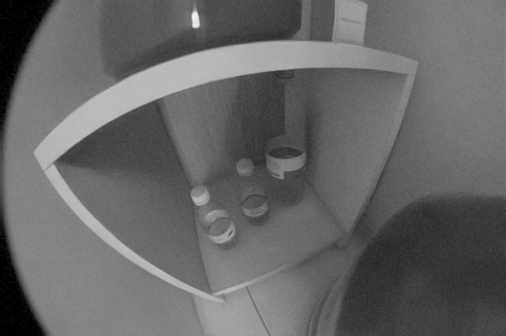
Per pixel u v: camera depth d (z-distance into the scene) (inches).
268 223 15.83
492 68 3.88
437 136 8.45
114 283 4.11
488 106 4.94
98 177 3.35
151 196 7.72
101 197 3.34
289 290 14.26
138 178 6.65
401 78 6.27
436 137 8.53
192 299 11.96
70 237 2.31
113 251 5.20
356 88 8.92
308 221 16.19
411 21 6.47
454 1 3.50
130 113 6.47
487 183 6.04
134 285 5.66
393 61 5.07
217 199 17.47
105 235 3.21
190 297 11.83
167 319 6.74
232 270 12.25
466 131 6.61
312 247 14.27
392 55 4.86
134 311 4.38
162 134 12.04
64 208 2.35
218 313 11.75
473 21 3.38
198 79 2.90
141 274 6.90
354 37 6.64
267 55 3.31
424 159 9.80
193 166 17.08
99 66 4.83
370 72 7.62
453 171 8.04
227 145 17.91
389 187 13.48
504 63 3.13
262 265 12.85
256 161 21.36
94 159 3.21
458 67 5.60
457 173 7.81
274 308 12.87
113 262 4.81
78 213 2.19
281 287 14.44
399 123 7.84
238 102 15.58
